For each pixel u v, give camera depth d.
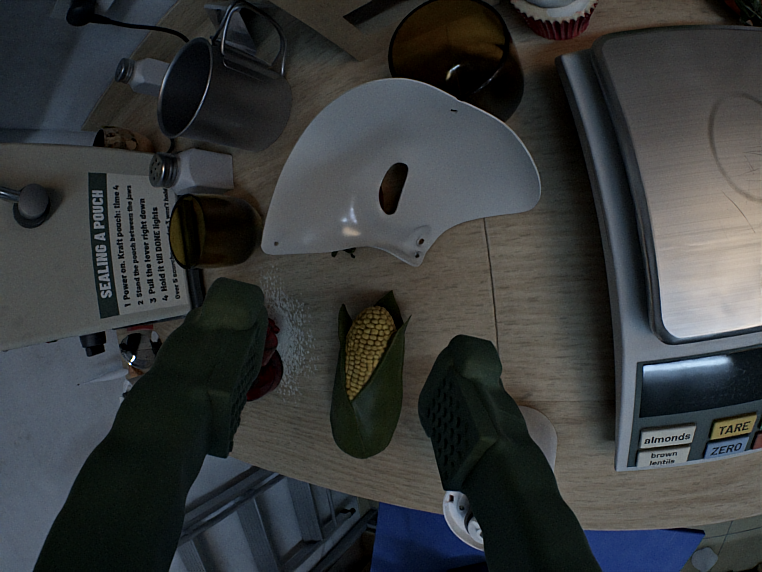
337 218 0.254
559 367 0.246
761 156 0.095
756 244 0.105
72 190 0.296
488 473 0.075
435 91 0.166
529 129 0.232
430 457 0.314
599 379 0.231
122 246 0.350
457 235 0.274
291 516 1.125
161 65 0.424
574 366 0.240
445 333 0.291
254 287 0.093
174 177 0.335
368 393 0.272
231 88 0.271
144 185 0.376
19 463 0.453
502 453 0.076
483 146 0.210
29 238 0.254
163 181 0.328
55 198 0.278
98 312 0.320
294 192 0.232
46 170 0.266
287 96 0.330
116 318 0.339
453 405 0.092
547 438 0.228
